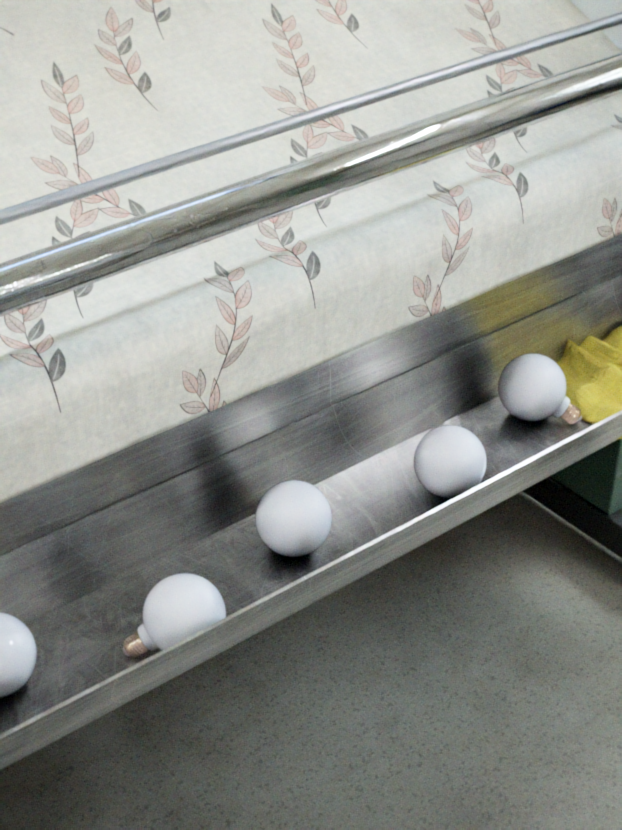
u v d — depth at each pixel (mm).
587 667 2626
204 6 2034
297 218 1841
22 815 2344
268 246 1795
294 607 1820
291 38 2040
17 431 1569
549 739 2489
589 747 2475
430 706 2546
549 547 2888
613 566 2845
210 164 1858
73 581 1840
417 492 2034
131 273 1722
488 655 2648
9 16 1927
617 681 2599
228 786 2399
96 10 1968
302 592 1783
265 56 2004
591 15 2251
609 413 2160
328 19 2085
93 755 2447
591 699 2564
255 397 1926
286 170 1675
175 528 1916
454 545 2890
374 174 1735
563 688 2584
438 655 2646
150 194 1802
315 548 1894
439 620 2719
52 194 1618
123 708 2533
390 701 2555
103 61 1919
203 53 1977
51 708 1570
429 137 1773
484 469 1994
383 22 2112
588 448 2077
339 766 2436
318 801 2376
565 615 2734
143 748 2461
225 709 2535
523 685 2589
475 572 2827
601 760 2452
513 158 2000
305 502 1870
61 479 1777
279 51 2018
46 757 2442
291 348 1779
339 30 2076
